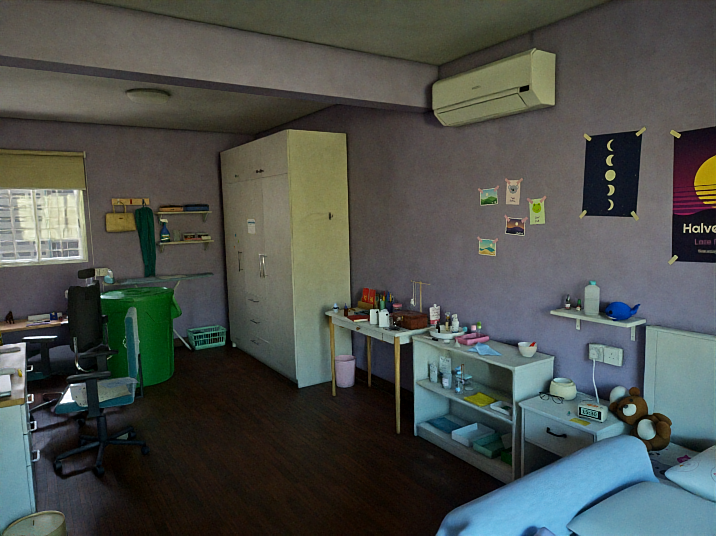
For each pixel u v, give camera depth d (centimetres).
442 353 365.1
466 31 291.3
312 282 458.9
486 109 306.3
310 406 416.1
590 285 267.4
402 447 340.3
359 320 389.4
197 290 625.2
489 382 338.1
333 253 468.6
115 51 247.1
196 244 619.9
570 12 266.4
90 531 256.8
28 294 528.7
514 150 310.0
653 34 237.5
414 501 276.8
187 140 604.1
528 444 274.0
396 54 331.2
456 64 344.7
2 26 222.2
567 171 280.9
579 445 243.3
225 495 287.0
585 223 274.4
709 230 224.5
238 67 281.0
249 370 515.7
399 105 346.7
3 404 236.2
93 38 241.6
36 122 520.4
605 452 189.5
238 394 447.6
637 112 246.6
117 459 332.5
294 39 298.1
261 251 502.1
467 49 324.1
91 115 506.1
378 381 454.8
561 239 287.6
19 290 524.1
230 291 591.9
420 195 387.3
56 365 387.4
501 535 149.4
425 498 279.5
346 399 429.9
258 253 509.2
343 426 375.8
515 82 279.8
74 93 415.3
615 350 262.3
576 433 244.2
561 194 285.2
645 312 251.2
